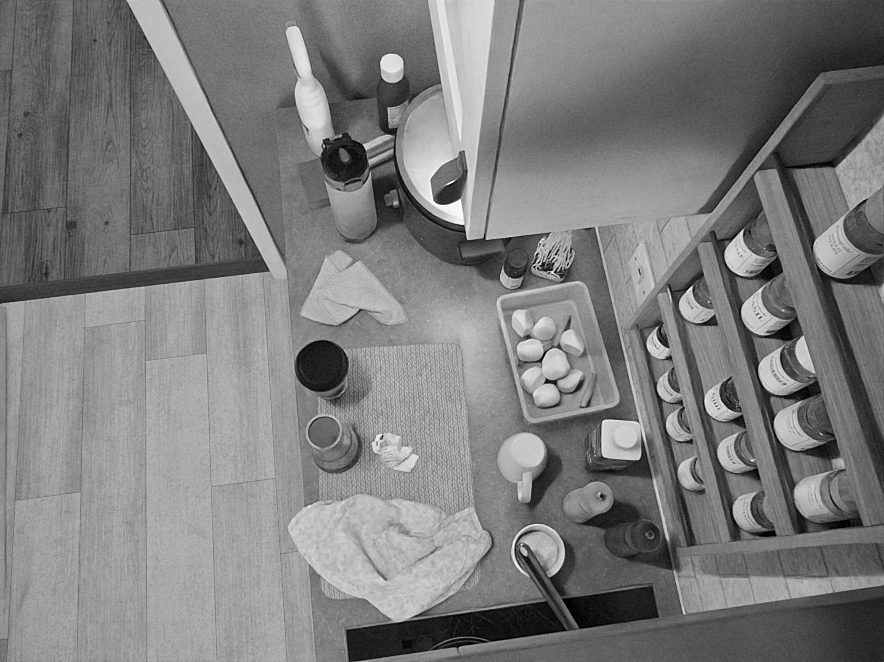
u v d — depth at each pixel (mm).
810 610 526
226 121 1576
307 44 1387
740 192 691
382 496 1250
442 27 805
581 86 564
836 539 599
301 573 2074
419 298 1373
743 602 964
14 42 2670
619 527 1167
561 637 536
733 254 757
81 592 2055
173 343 2296
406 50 1439
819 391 724
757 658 493
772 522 762
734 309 740
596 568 1216
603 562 1220
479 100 580
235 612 2040
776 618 523
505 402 1308
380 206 1436
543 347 1326
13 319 2320
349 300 1347
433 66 1495
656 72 560
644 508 1249
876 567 667
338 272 1379
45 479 2157
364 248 1406
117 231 2422
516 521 1241
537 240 1413
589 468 1255
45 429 2206
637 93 582
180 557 2087
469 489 1254
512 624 1182
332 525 1225
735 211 731
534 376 1285
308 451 1278
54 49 2661
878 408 582
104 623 2029
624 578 1211
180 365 2273
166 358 2280
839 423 578
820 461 718
